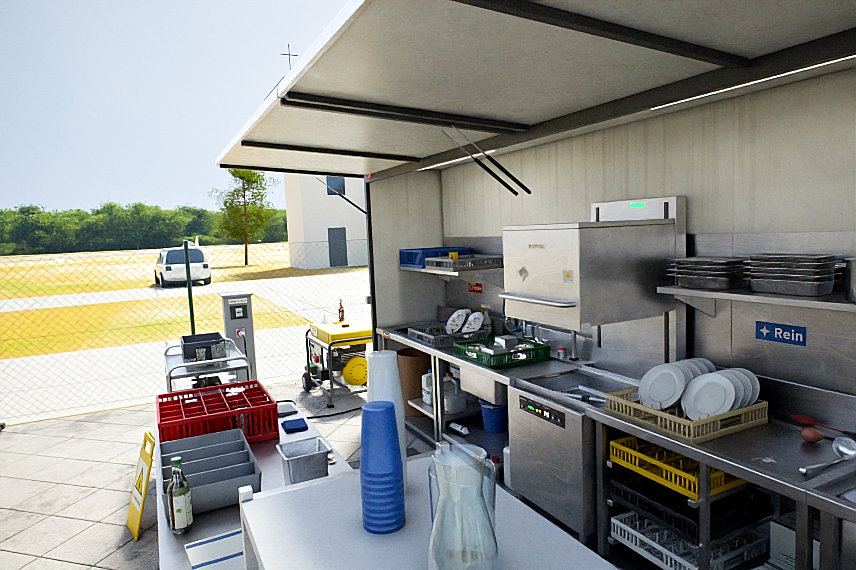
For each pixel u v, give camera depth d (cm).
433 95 243.7
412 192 551.0
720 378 256.4
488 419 438.1
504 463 374.5
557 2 149.4
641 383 285.6
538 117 280.8
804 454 220.7
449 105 260.4
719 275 264.4
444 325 501.6
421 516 104.3
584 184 381.5
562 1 148.8
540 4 150.5
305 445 214.3
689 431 242.5
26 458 482.6
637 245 292.1
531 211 436.1
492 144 334.2
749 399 249.7
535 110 266.7
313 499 112.8
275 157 427.4
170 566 161.1
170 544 172.7
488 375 363.3
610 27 161.5
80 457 479.4
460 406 459.8
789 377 267.5
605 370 360.5
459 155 369.7
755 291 253.4
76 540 345.3
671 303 306.2
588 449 286.3
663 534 282.0
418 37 176.4
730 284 264.6
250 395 281.4
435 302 570.4
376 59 198.0
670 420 260.3
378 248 539.1
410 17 161.1
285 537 99.1
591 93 235.8
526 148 435.4
